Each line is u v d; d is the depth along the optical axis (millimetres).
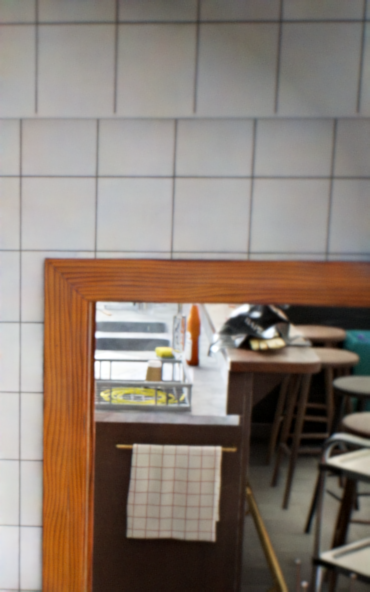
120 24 2215
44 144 2322
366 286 2299
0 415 2465
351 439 3338
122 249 2355
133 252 2356
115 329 5574
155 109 2245
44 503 2477
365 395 4785
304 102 2213
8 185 2349
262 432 6749
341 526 4299
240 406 3787
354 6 2164
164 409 3855
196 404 3948
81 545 2499
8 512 2515
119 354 4777
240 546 3901
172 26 2206
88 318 2396
